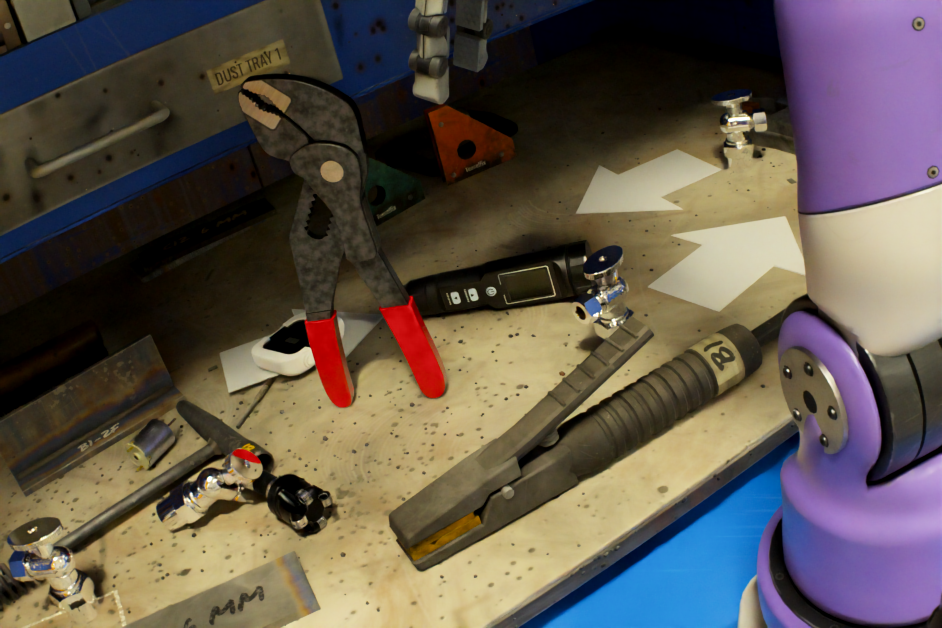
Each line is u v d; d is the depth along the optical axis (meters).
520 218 0.908
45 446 0.735
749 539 0.579
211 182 1.309
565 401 0.571
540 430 0.567
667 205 0.862
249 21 0.786
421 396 0.711
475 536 0.569
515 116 1.125
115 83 0.746
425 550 0.558
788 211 0.808
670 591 0.561
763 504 0.600
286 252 0.964
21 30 0.711
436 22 0.530
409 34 0.869
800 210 0.332
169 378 0.787
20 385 0.806
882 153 0.288
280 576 0.576
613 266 0.659
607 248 0.679
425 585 0.554
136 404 0.773
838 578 0.382
